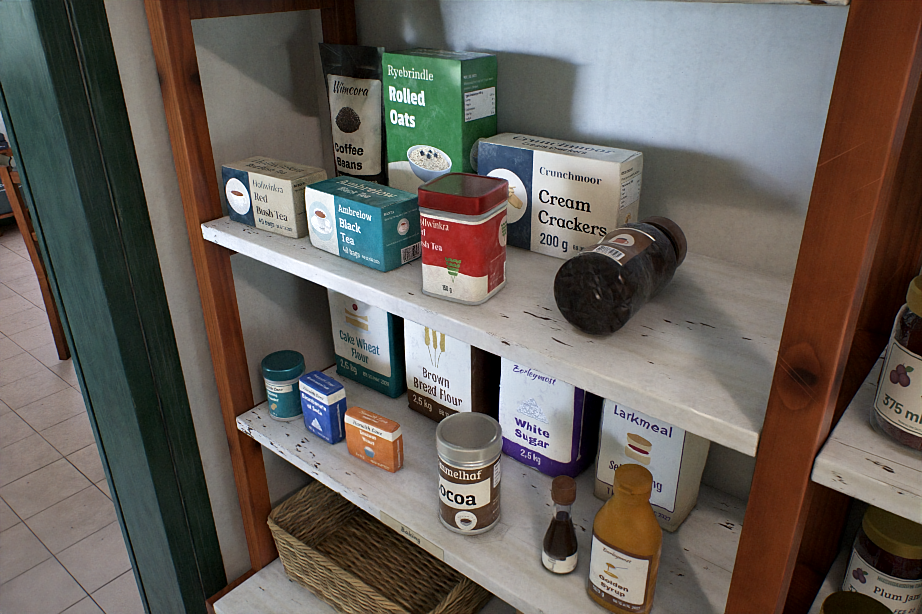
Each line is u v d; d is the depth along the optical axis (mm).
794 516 544
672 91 826
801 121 747
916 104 637
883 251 695
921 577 726
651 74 835
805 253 472
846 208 447
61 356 3624
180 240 1111
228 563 1374
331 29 1086
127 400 1130
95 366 1174
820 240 463
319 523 1300
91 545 2485
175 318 1142
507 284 792
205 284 1040
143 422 1141
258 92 1144
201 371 1206
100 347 1127
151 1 877
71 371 3533
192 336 1174
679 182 858
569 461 961
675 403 581
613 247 669
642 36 827
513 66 955
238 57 1100
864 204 439
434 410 1094
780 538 559
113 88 957
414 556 1277
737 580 600
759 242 820
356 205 816
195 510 1257
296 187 903
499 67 970
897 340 513
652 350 657
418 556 1287
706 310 727
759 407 573
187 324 1161
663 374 620
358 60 1006
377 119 1019
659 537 733
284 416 1113
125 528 1434
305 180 912
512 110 980
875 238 465
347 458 1032
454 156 904
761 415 563
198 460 1232
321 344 1402
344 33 1088
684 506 886
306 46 1188
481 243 721
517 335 687
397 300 766
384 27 1079
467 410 1044
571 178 806
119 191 1001
